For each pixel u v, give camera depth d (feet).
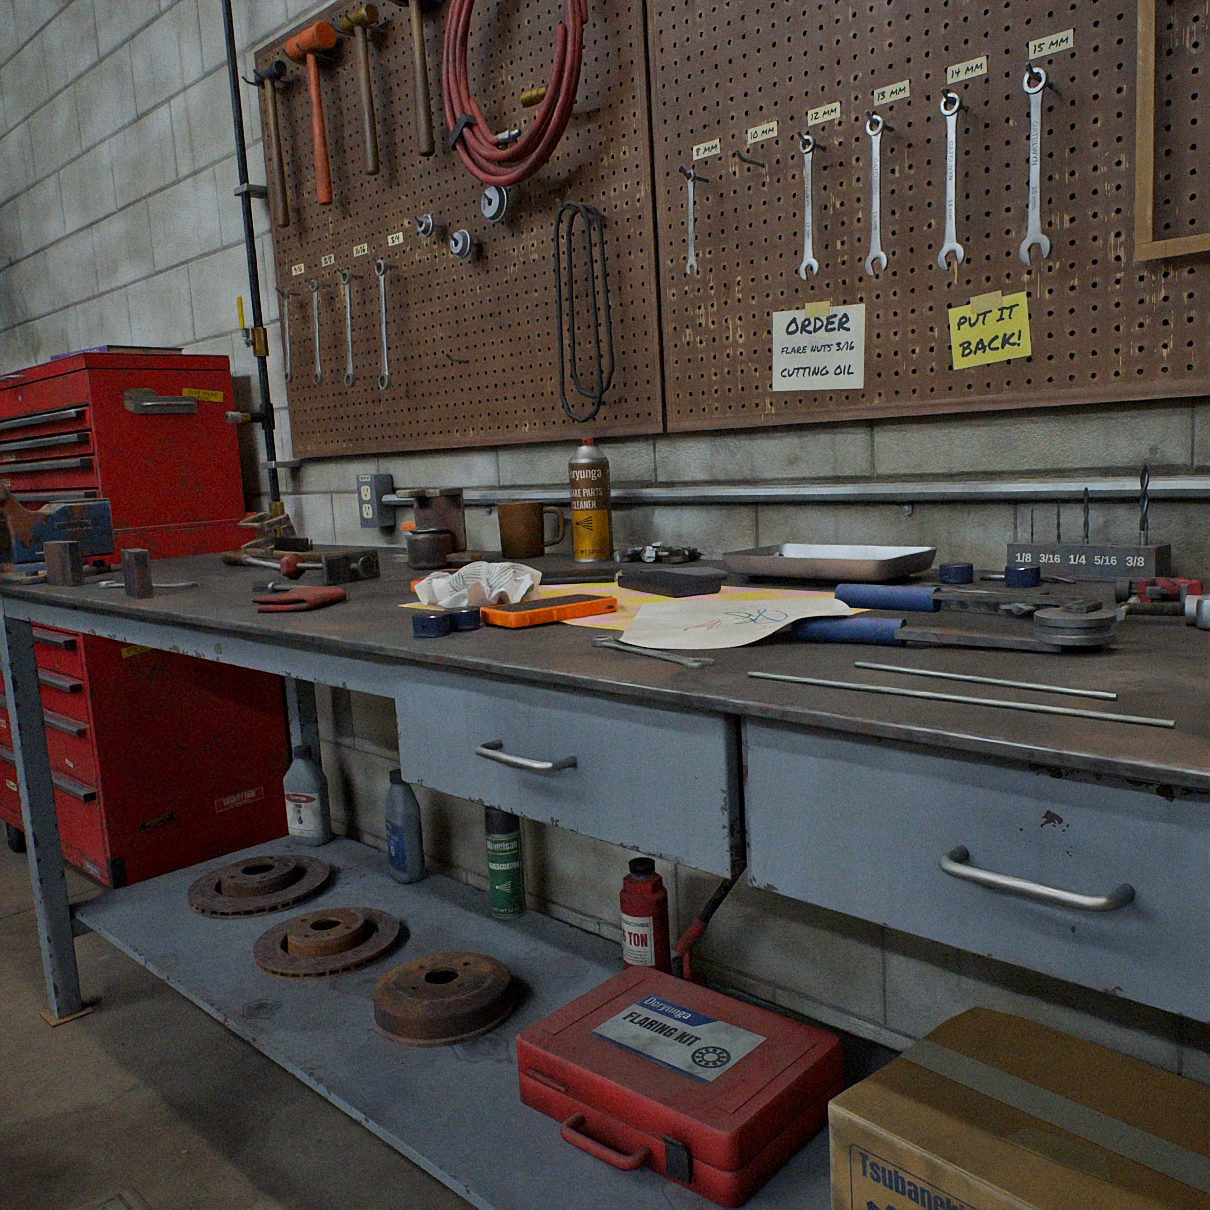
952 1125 3.419
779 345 5.073
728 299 5.246
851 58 4.617
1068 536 4.332
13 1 11.243
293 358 8.150
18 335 12.499
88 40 10.082
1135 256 3.858
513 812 3.311
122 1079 6.449
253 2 8.006
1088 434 4.226
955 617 3.421
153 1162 5.652
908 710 2.306
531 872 7.104
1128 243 3.950
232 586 5.572
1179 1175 3.132
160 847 8.288
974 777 2.209
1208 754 1.889
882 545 4.935
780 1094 4.218
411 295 7.015
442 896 7.086
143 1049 6.774
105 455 7.988
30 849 7.058
